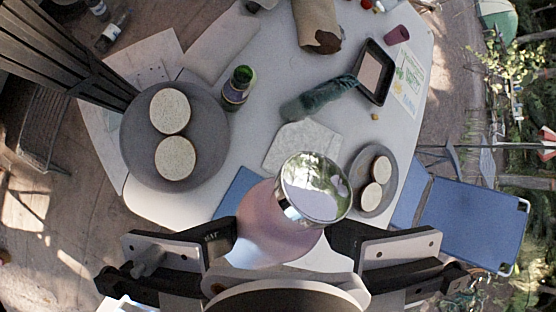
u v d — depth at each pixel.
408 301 0.063
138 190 0.367
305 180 0.100
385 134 0.613
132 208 0.361
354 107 0.560
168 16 0.922
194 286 0.061
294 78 0.488
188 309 0.053
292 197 0.092
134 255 0.069
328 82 0.476
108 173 0.477
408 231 0.076
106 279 0.057
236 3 0.423
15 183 0.577
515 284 2.118
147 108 0.364
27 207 0.617
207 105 0.408
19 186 0.593
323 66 0.518
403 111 0.649
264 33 0.454
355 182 0.565
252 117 0.454
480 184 2.706
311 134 0.502
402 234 0.074
